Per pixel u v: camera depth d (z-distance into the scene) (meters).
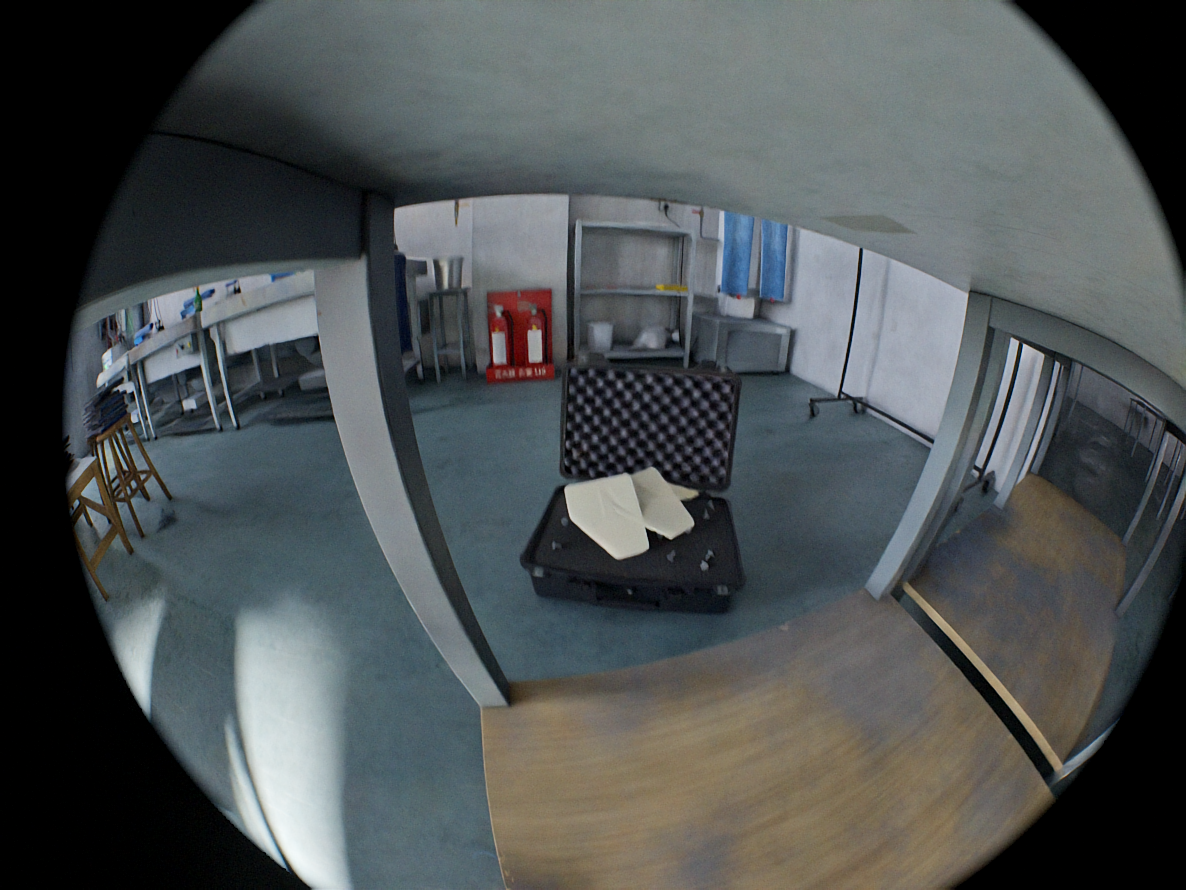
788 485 1.203
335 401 0.159
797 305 2.537
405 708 0.410
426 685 0.471
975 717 0.204
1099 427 2.279
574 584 0.687
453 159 0.113
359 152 0.077
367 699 0.396
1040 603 0.326
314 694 0.347
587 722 0.325
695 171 0.146
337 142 0.062
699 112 0.081
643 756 0.284
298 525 0.781
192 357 1.019
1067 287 0.091
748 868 0.124
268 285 1.067
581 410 0.956
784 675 0.381
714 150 0.114
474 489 1.107
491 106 0.072
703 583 0.643
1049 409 0.790
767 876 0.107
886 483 1.200
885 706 0.293
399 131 0.072
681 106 0.078
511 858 0.133
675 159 0.131
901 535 0.449
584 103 0.077
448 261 1.904
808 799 0.199
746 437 1.570
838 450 1.469
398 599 0.651
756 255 2.469
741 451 1.442
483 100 0.067
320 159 0.068
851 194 0.132
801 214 0.203
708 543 0.762
